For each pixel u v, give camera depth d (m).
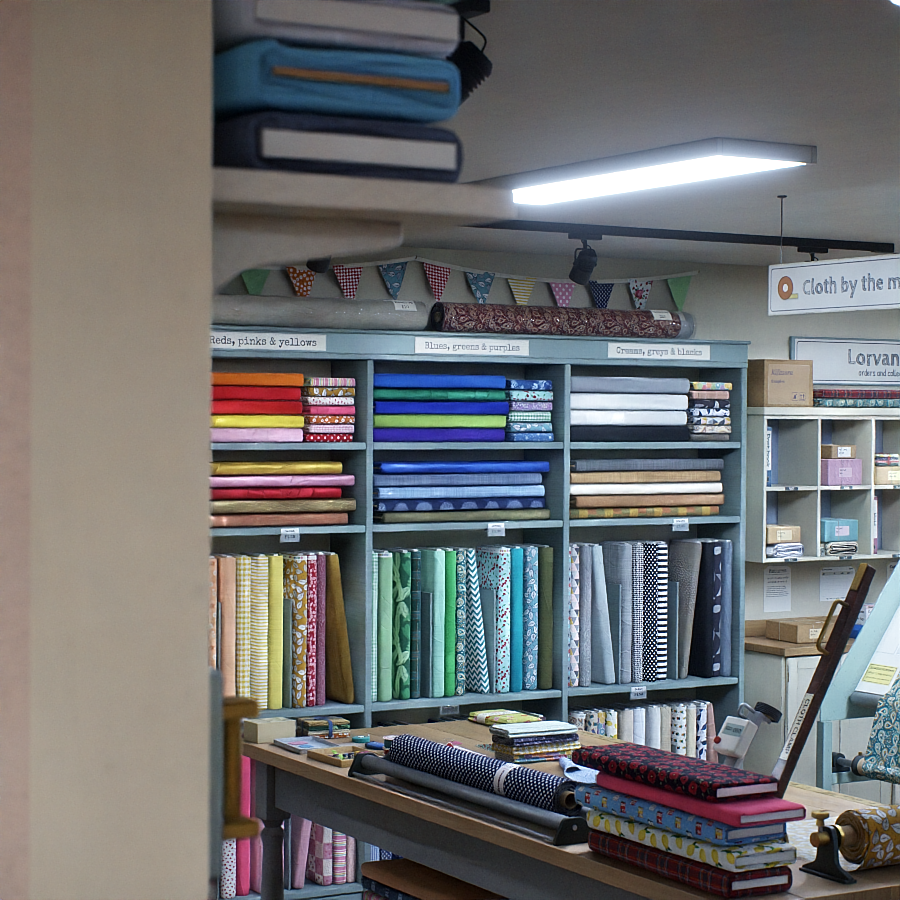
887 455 9.016
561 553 8.047
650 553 8.310
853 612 4.667
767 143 4.847
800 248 7.492
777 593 8.984
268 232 1.452
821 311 5.886
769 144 4.850
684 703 8.469
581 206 6.397
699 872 4.227
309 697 7.543
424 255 8.060
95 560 1.288
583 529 8.432
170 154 1.308
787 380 8.657
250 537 7.679
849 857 4.404
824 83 3.988
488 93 4.142
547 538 8.133
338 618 7.597
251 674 7.483
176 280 1.312
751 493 8.661
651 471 8.341
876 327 9.241
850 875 4.320
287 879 7.530
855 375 9.161
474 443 7.825
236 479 7.366
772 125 4.573
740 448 8.471
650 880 4.332
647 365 8.216
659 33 3.475
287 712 7.452
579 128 4.643
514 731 5.746
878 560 9.277
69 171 1.274
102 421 1.289
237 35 1.442
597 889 4.636
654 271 8.618
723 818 4.155
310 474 7.607
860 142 4.848
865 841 4.361
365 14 1.461
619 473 8.215
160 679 1.312
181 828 1.322
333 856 7.618
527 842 4.747
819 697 4.622
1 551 1.258
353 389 7.601
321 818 5.823
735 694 8.507
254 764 7.488
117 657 1.297
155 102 1.302
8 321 1.257
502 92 4.128
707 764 4.420
